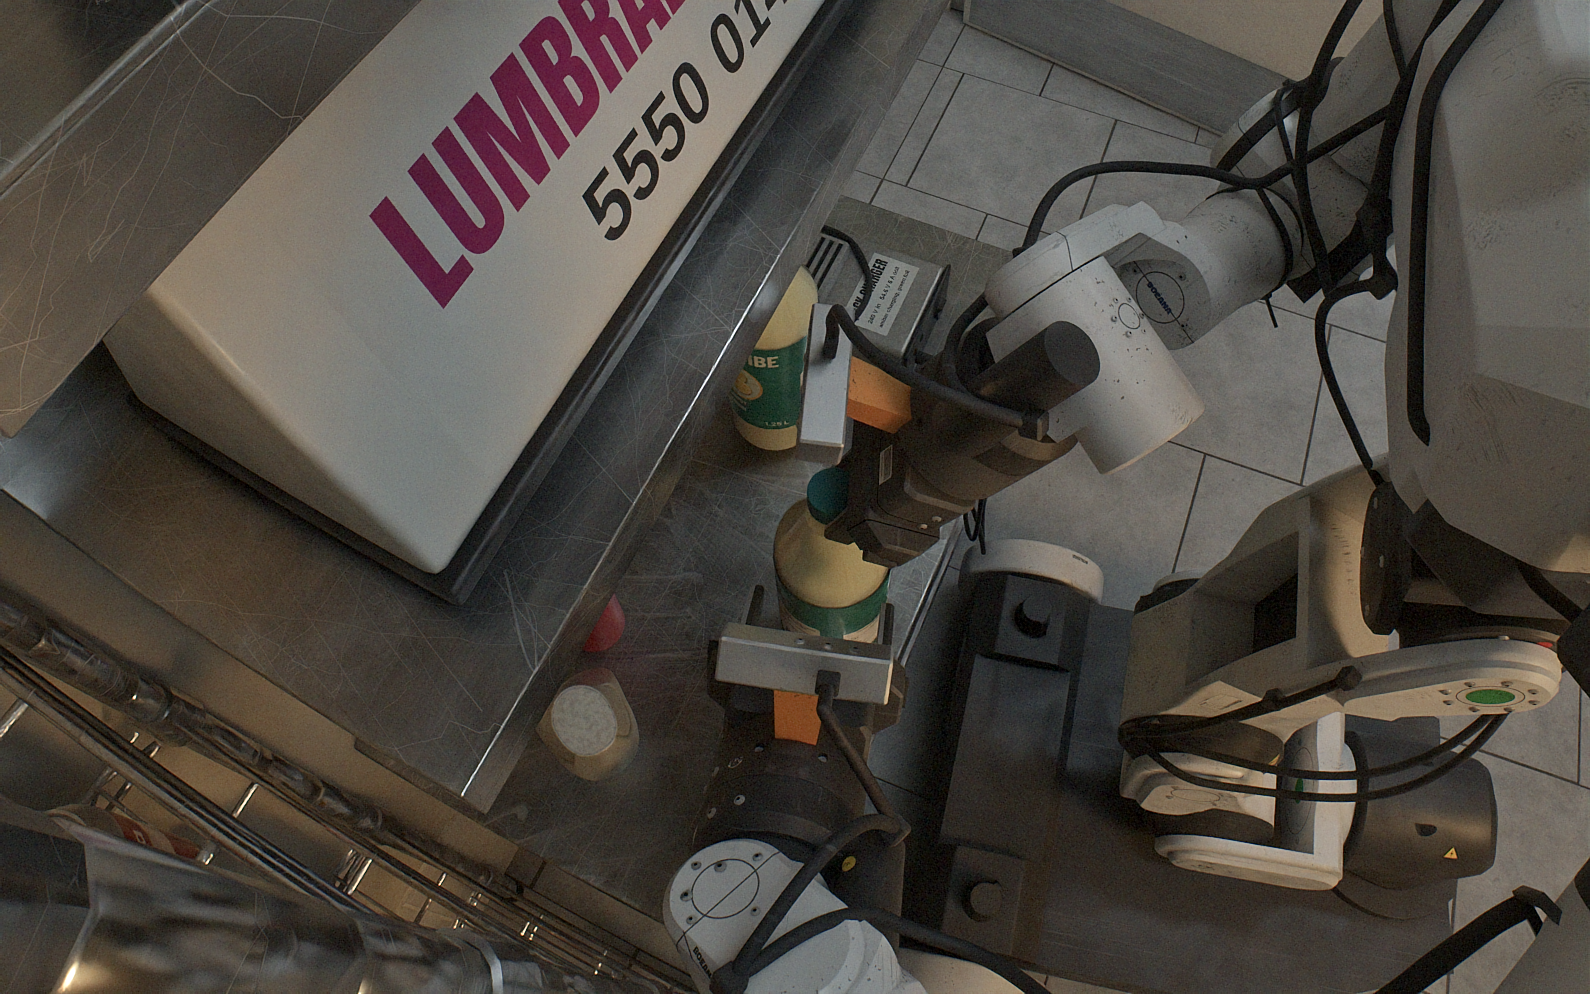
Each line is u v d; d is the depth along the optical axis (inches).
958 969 42.84
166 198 7.03
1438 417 16.90
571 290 19.68
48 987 4.27
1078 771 49.77
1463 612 24.16
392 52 16.35
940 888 45.09
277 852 11.92
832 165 25.48
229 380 14.23
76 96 6.17
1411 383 17.84
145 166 6.78
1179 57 84.47
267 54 7.59
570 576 18.84
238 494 19.62
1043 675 52.37
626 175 20.89
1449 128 17.94
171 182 7.04
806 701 21.78
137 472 19.80
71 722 11.83
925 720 57.60
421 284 16.85
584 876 32.23
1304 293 28.62
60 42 6.50
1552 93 16.32
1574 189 15.01
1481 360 15.13
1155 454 68.73
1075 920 45.03
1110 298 22.31
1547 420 14.20
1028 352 20.97
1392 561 25.22
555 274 19.34
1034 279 22.41
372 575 18.68
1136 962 43.71
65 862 4.48
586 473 20.24
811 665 21.63
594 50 20.09
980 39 94.95
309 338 15.17
